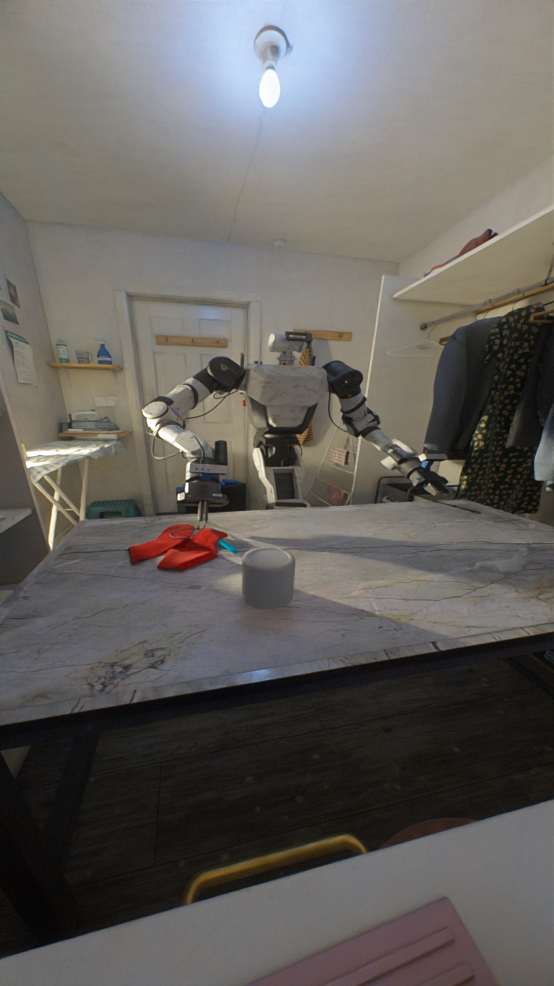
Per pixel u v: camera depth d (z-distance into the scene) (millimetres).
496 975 150
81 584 529
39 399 1784
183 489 2204
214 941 159
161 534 743
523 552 668
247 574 458
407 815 685
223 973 150
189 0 817
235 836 649
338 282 2192
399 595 505
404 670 407
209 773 761
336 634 415
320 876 182
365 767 777
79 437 1902
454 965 151
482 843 196
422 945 156
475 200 1571
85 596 495
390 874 183
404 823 672
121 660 368
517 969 152
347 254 2117
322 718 901
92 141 1248
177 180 1454
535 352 1004
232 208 1650
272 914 168
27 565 923
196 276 2019
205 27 874
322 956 153
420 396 1783
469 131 1188
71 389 2127
